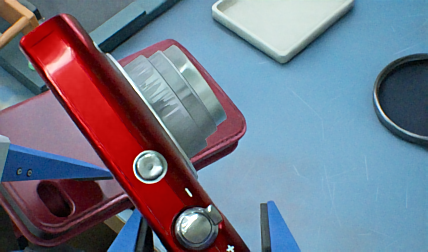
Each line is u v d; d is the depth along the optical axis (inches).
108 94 11.35
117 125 11.26
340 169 29.26
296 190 28.87
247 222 28.28
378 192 28.76
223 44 32.22
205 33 32.52
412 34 32.27
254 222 28.27
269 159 29.53
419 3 33.07
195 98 12.09
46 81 11.43
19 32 30.19
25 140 21.66
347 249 27.69
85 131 11.27
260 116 30.48
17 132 21.71
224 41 32.29
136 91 11.71
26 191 20.99
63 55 11.46
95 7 32.64
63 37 11.54
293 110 30.58
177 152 11.45
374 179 29.03
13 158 18.20
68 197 21.23
